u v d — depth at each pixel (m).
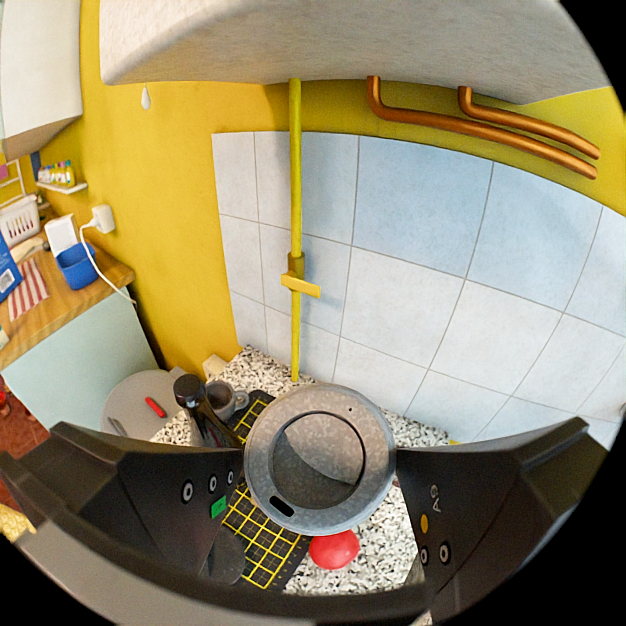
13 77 0.383
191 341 0.775
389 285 0.319
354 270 0.341
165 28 0.092
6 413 0.974
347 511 0.076
